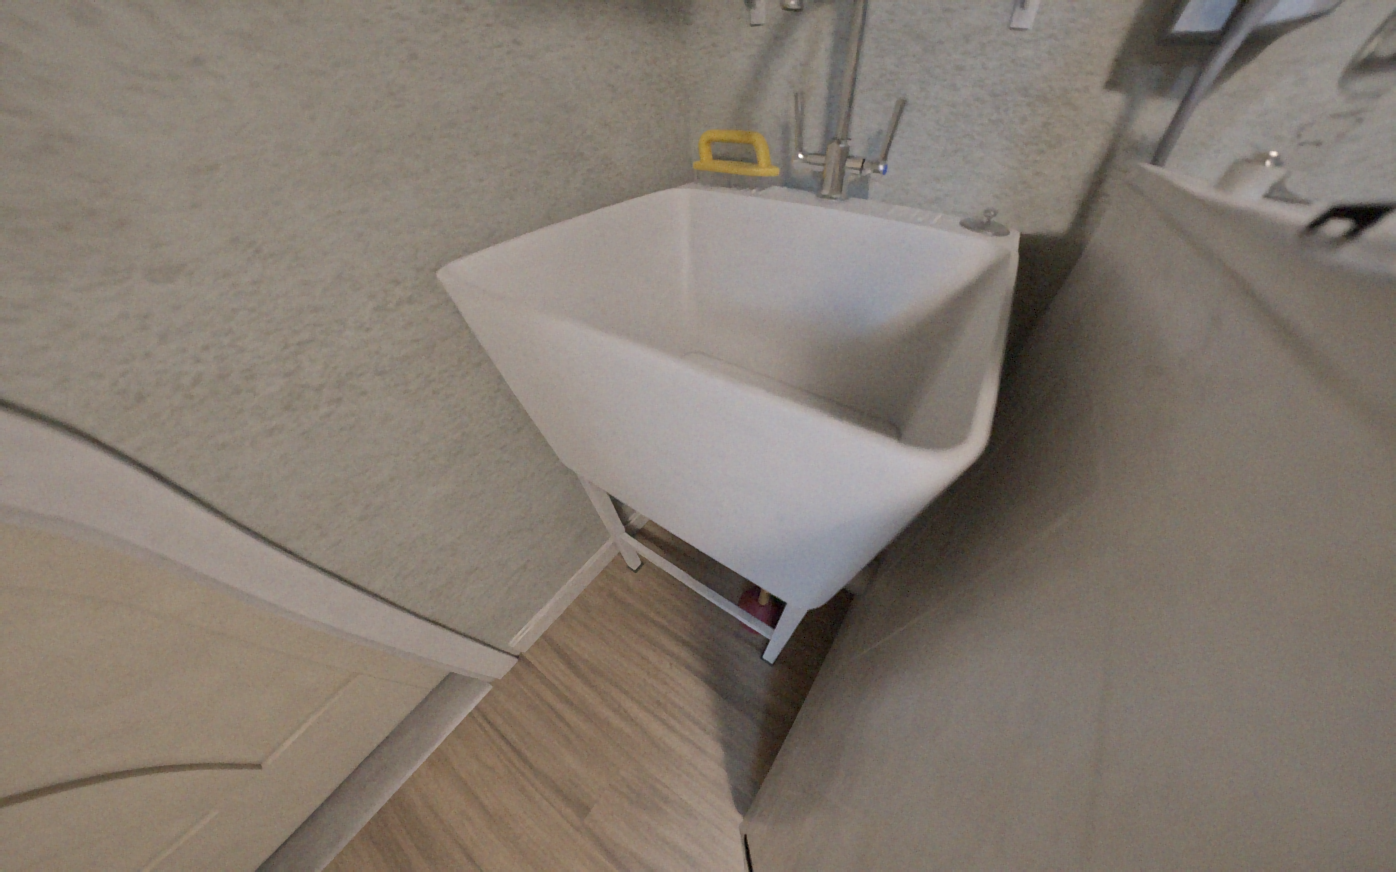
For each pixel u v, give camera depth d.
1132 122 0.320
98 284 0.196
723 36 0.485
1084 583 0.152
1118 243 0.271
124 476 0.233
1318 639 0.058
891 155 0.487
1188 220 0.171
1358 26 0.224
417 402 0.453
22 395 0.190
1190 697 0.080
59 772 0.323
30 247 0.176
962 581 0.295
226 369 0.280
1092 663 0.122
